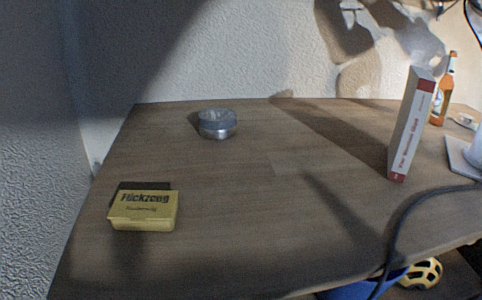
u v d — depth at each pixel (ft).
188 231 1.082
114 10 1.995
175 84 2.451
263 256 0.983
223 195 1.294
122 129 1.900
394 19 2.395
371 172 1.491
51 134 1.914
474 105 3.202
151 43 2.213
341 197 1.293
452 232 1.041
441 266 2.631
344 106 2.458
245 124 2.012
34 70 1.626
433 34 2.529
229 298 0.836
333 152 1.684
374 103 2.605
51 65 1.878
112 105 2.442
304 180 1.415
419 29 2.480
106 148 2.666
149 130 1.891
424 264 2.930
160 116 2.115
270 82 2.593
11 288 1.195
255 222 1.141
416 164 1.579
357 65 2.627
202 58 2.366
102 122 2.511
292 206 1.235
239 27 2.269
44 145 1.798
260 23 2.276
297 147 1.727
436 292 2.539
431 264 2.538
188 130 1.901
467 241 1.039
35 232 1.561
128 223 1.035
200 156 1.599
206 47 2.319
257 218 1.163
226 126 1.741
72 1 1.866
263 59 2.460
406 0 2.289
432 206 1.214
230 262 0.955
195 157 1.588
